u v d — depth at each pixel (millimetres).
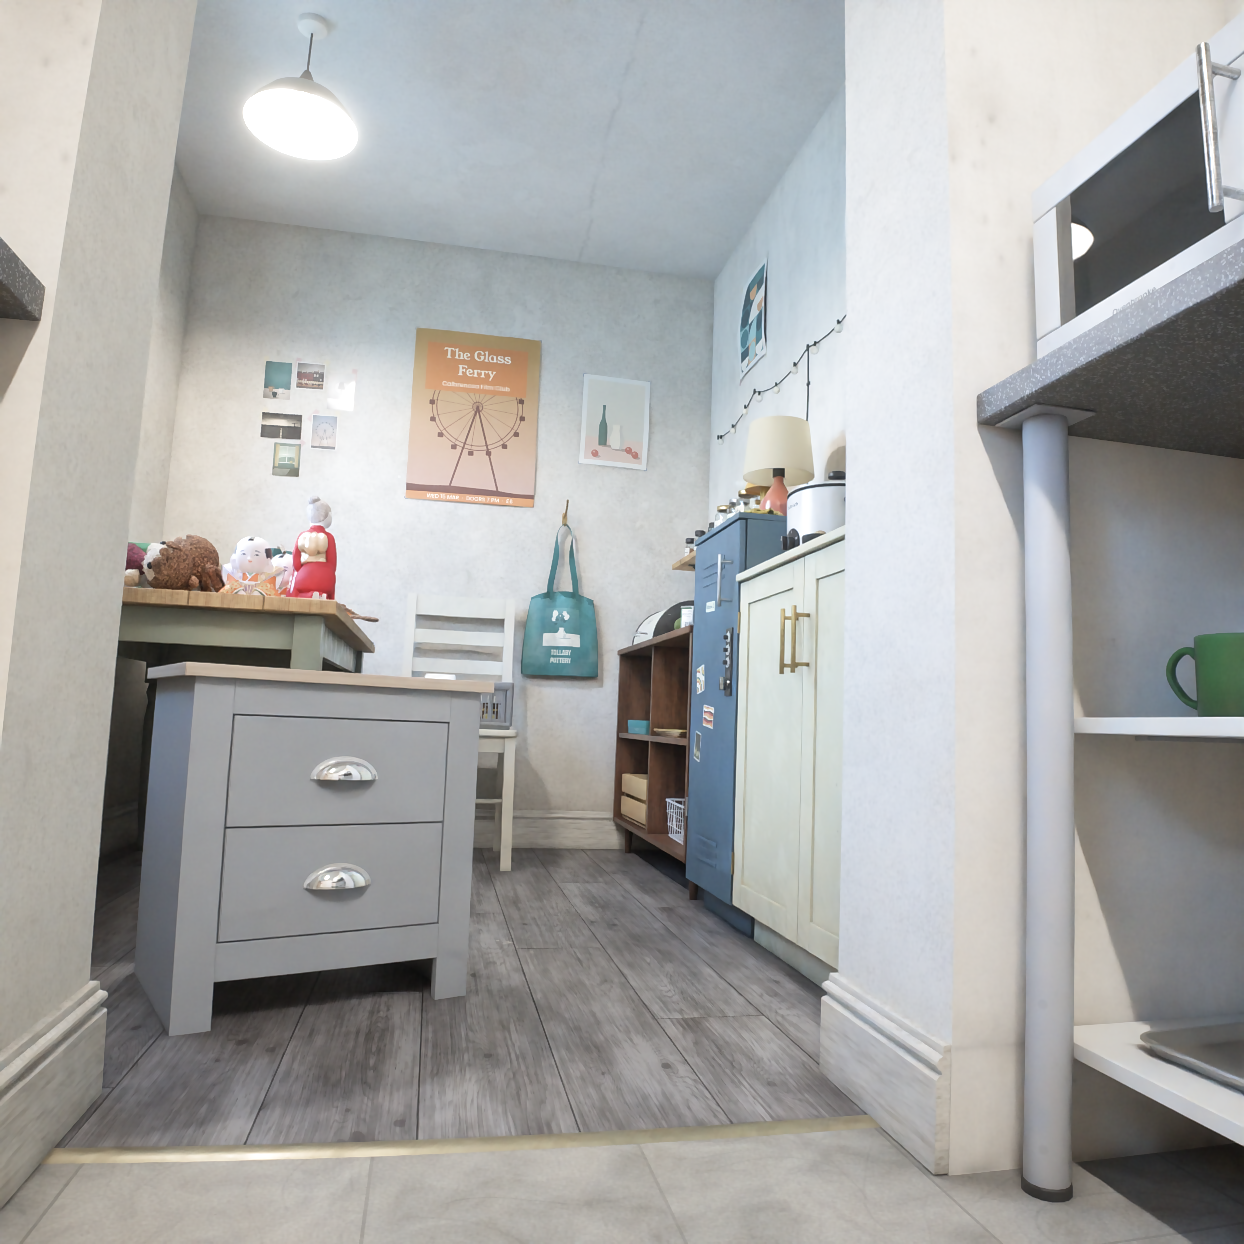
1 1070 841
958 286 1113
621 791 3527
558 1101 1164
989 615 1073
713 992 1678
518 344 3673
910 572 1173
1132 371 911
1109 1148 1036
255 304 3474
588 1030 1444
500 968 1785
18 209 892
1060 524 1018
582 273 3767
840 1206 920
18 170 896
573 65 2607
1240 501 1171
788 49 2506
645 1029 1459
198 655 3072
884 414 1269
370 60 2606
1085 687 1091
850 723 1317
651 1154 1026
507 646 3441
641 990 1675
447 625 3502
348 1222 853
